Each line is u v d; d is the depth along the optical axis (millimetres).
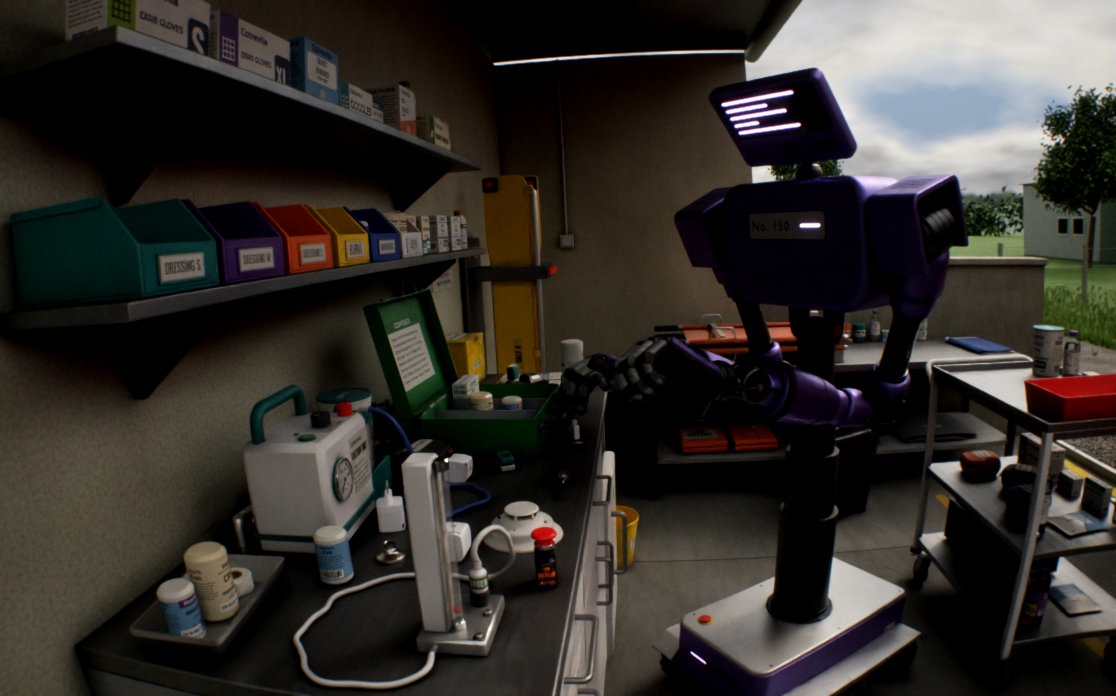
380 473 1276
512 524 1071
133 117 844
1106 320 10091
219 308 873
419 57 2394
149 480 945
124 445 893
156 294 677
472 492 1307
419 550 760
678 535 2999
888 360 1509
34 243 659
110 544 837
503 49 3721
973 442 3186
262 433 1007
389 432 1666
